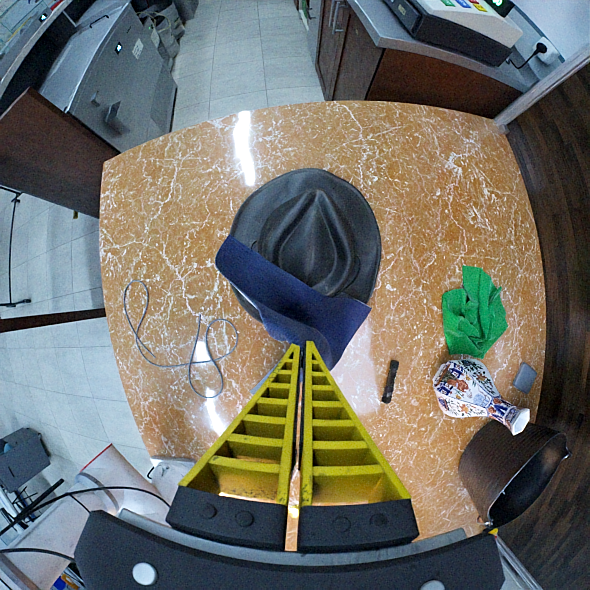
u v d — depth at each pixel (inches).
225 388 19.66
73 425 49.97
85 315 34.62
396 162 19.50
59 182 26.67
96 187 34.13
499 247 19.79
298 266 14.66
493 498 11.68
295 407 3.45
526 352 20.09
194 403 19.65
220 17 47.86
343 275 14.90
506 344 20.01
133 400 19.56
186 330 19.52
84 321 49.54
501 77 14.56
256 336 19.61
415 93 22.20
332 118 19.33
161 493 14.54
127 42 21.26
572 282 15.34
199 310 19.51
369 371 19.80
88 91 17.82
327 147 19.39
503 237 19.78
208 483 2.28
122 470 12.93
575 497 8.19
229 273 13.72
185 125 49.00
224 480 2.42
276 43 48.67
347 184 18.87
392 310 19.73
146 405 19.59
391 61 17.10
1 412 49.20
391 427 19.94
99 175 30.87
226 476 2.37
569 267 15.56
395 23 13.57
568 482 10.56
